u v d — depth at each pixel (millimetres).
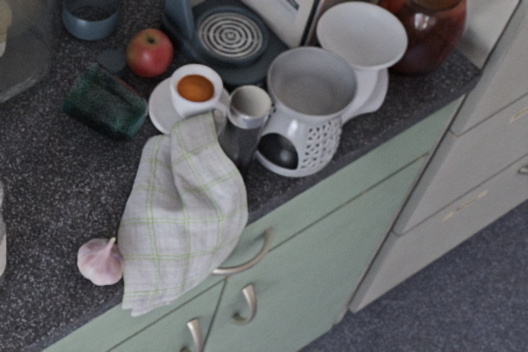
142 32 1442
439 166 1732
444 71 1472
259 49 1448
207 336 1699
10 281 1305
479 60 1541
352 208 1625
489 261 2340
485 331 2252
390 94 1452
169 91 1443
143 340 1520
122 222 1338
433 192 1828
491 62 1525
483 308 2281
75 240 1335
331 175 1426
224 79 1438
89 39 1497
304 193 1445
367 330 2255
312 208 1514
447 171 1779
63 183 1380
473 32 1525
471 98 1594
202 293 1516
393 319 2268
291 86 1331
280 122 1328
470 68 1474
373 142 1422
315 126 1317
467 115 1619
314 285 1835
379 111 1437
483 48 1523
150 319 1469
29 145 1412
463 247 2359
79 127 1427
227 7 1488
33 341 1263
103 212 1356
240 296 1632
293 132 1323
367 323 2264
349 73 1311
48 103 1448
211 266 1373
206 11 1485
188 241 1322
